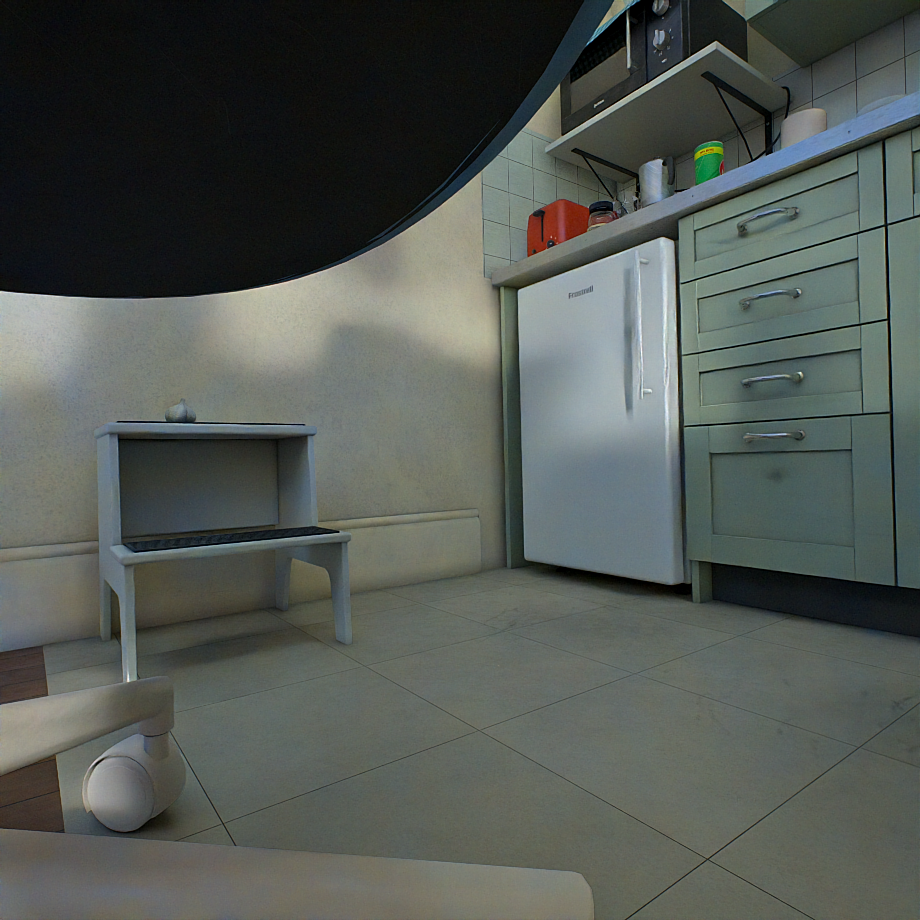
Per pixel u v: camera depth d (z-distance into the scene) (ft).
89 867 0.740
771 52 5.773
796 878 1.536
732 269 4.121
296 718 2.584
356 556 5.078
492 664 3.207
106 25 0.727
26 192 1.155
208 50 0.775
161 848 0.794
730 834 1.720
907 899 1.454
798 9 4.796
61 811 1.925
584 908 0.888
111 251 1.477
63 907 0.710
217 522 4.254
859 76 5.172
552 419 5.389
